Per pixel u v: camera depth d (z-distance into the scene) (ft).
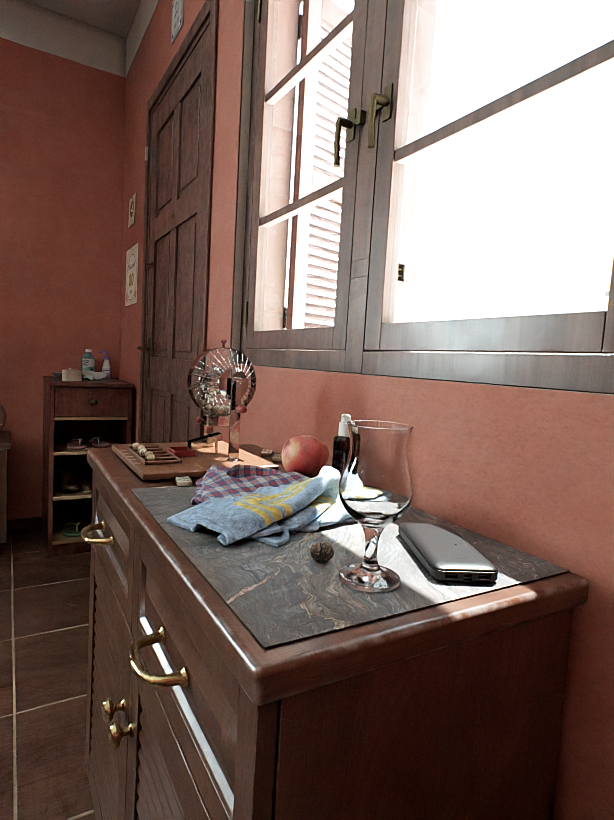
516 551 2.064
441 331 2.718
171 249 6.860
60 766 4.170
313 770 1.358
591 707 1.920
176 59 6.514
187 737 1.737
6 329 8.988
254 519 2.027
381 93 3.168
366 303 3.293
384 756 1.484
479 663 1.655
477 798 1.721
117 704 2.617
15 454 9.261
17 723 4.615
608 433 1.866
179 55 6.400
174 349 6.842
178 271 6.622
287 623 1.390
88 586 7.321
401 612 1.491
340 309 3.543
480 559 1.792
